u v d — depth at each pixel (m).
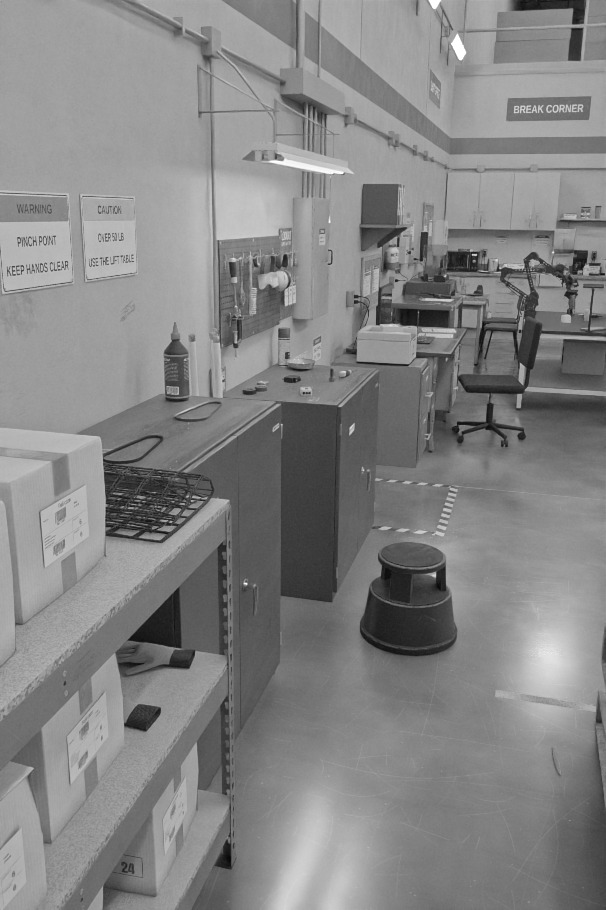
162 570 1.638
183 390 2.883
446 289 8.541
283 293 4.508
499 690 3.104
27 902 1.310
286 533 3.756
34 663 1.265
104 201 2.585
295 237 4.615
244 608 2.690
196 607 2.271
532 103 11.453
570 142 11.459
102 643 1.418
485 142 11.745
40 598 1.421
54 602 1.462
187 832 2.084
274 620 3.054
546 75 11.319
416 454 5.775
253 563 2.744
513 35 11.692
